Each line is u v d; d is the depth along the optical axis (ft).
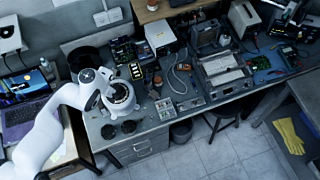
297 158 6.292
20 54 5.290
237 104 6.171
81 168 6.414
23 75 4.762
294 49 5.567
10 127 4.916
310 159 6.270
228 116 6.047
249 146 7.264
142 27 5.783
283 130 6.568
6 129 4.902
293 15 4.640
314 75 5.133
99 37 5.555
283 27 4.962
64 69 6.217
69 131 5.043
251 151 7.203
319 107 4.842
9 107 5.082
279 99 5.688
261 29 5.829
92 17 5.145
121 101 4.762
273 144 7.261
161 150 7.023
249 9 5.437
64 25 5.060
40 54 5.497
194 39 5.325
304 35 5.404
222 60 5.226
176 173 7.031
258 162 7.068
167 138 6.194
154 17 4.153
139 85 5.340
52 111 3.370
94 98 3.531
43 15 4.685
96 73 3.484
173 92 5.240
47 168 4.756
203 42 5.502
